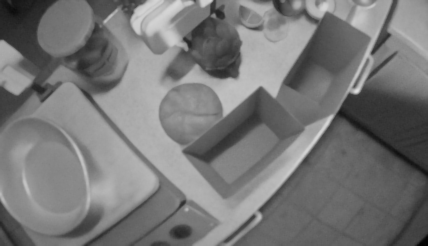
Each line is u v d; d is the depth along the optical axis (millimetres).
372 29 498
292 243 795
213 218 336
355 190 877
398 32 519
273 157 301
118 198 321
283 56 508
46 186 331
